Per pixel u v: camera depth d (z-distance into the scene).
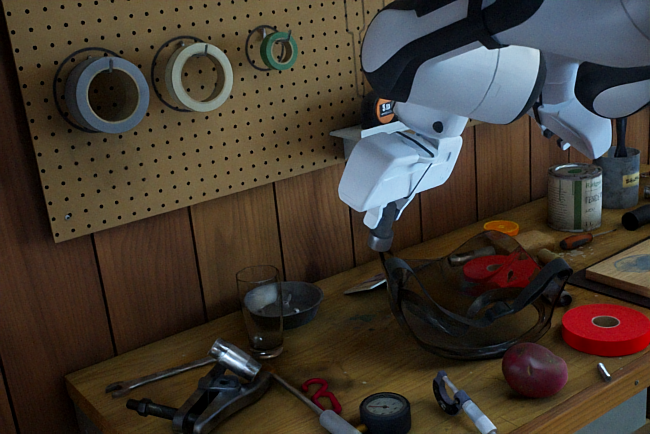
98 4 1.205
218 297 1.475
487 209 1.852
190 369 1.308
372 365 1.266
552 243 1.622
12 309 1.257
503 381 1.186
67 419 1.353
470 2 0.651
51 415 1.334
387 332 1.366
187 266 1.423
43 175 1.213
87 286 1.322
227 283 1.480
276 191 1.499
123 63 1.179
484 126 1.786
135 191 1.306
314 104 1.473
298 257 1.563
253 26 1.365
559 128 1.281
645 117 2.137
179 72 1.244
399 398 1.104
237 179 1.413
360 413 1.088
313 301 1.479
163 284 1.403
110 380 1.298
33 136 1.192
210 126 1.359
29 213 1.240
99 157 1.258
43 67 1.179
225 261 1.467
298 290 1.508
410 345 1.316
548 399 1.131
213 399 1.179
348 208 1.609
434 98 0.786
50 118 1.201
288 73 1.426
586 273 1.480
